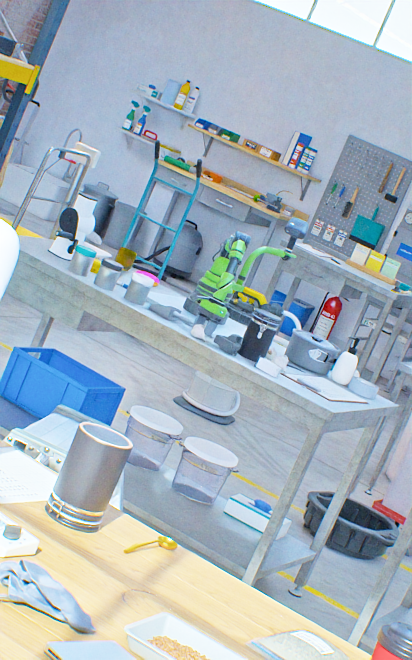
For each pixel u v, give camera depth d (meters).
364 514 6.767
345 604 5.754
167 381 8.354
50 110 13.144
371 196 11.764
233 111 12.338
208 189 11.794
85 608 2.229
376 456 8.698
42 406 5.783
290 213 11.745
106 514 2.708
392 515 6.839
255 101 12.249
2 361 7.253
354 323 11.842
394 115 11.705
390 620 5.128
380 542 6.437
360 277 9.344
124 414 7.235
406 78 11.661
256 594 2.615
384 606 5.929
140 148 12.729
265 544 5.007
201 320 5.178
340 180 11.883
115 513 2.735
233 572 5.587
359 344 11.821
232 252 5.184
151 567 2.530
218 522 5.443
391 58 11.719
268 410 8.713
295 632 2.411
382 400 5.479
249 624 2.452
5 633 2.020
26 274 5.452
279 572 5.813
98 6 12.938
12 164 12.604
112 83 12.862
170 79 12.607
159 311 5.277
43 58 8.561
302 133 11.938
